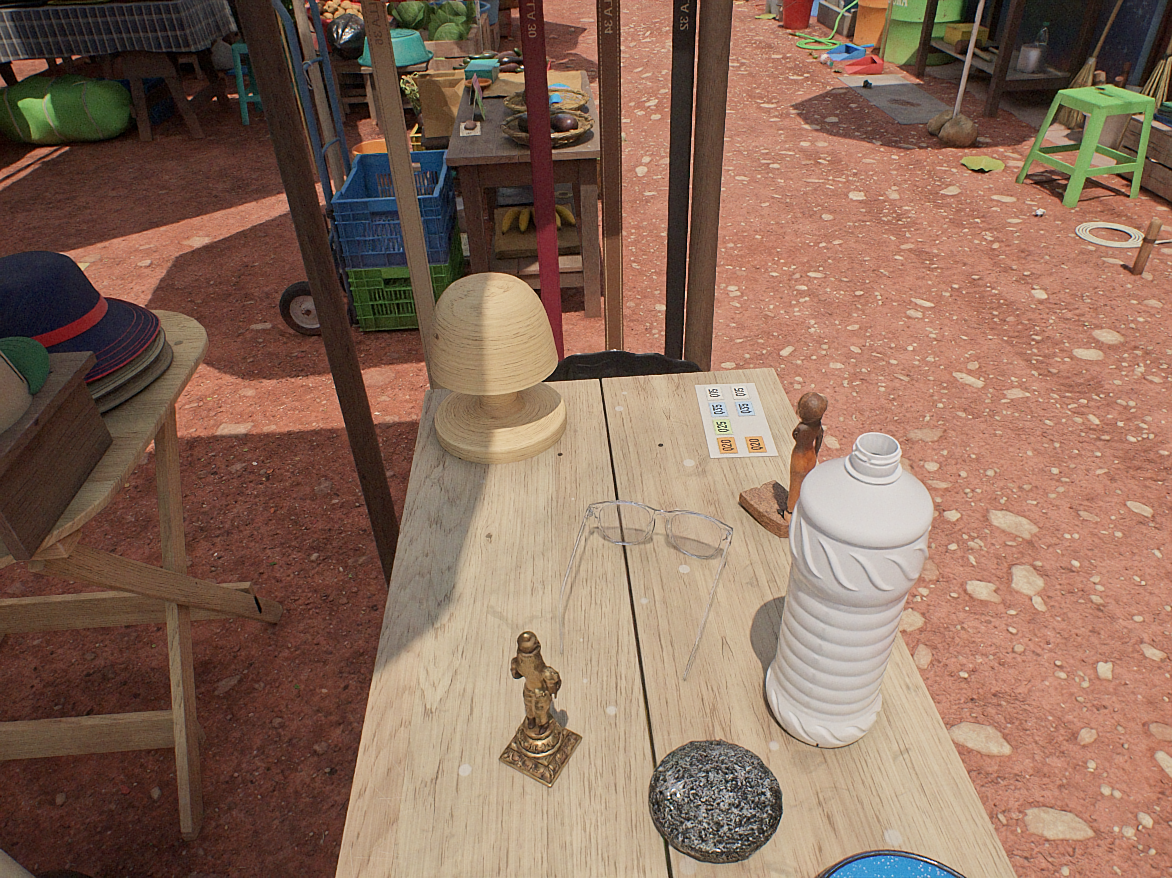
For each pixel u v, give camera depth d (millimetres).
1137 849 1316
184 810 1363
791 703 592
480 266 2713
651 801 548
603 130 1265
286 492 2132
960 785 575
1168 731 1478
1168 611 1710
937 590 1782
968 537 1910
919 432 2241
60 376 975
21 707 1613
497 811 571
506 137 2616
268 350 2757
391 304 2769
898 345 2638
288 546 1964
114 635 1755
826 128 4638
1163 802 1377
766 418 948
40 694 1638
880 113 4840
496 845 551
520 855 545
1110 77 4437
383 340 2786
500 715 634
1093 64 4303
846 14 6628
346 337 1349
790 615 557
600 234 3480
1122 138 4026
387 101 1220
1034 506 1989
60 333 1118
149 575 1238
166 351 1278
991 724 1505
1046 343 2621
